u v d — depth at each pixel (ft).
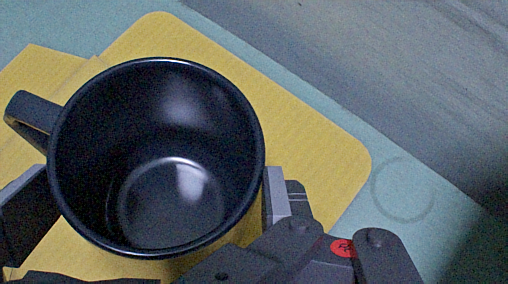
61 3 1.183
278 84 1.013
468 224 0.845
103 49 1.093
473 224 0.844
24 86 1.052
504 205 0.908
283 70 1.029
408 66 0.800
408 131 0.991
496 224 0.839
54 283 0.237
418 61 0.765
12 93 1.046
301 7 0.902
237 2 1.083
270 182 0.392
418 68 0.781
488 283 0.789
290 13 0.952
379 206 0.877
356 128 0.955
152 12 1.123
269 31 1.092
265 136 0.949
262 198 0.429
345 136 0.938
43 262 0.855
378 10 0.734
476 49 0.629
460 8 0.588
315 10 0.874
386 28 0.758
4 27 1.165
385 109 0.991
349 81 1.010
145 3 1.151
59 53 1.088
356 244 0.281
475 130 0.792
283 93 0.991
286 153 0.929
